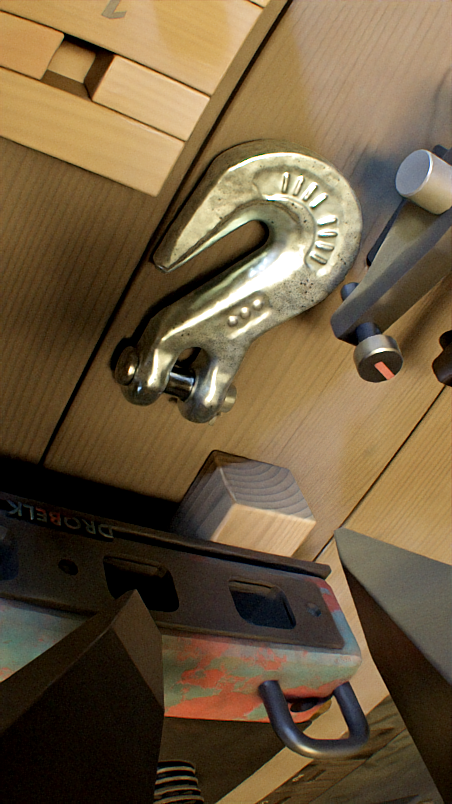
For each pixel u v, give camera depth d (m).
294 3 0.206
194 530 0.291
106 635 0.088
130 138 0.176
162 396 0.277
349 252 0.240
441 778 0.065
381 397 0.306
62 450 0.280
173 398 0.279
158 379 0.244
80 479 0.290
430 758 0.069
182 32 0.163
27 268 0.235
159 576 0.249
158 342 0.241
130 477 0.296
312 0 0.206
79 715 0.075
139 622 0.101
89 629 0.091
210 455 0.297
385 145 0.242
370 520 0.349
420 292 0.216
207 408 0.254
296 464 0.315
